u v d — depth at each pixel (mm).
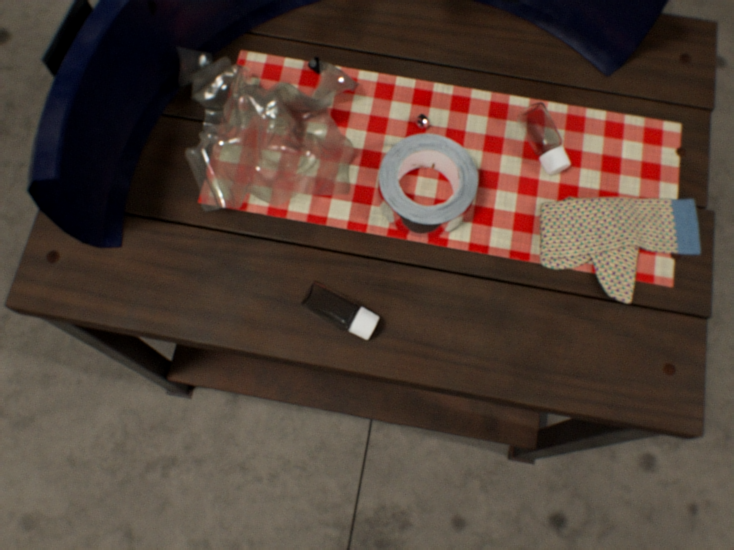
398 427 1615
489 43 997
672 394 847
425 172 933
